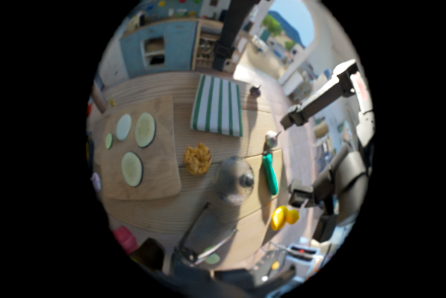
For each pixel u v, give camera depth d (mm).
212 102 270
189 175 195
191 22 653
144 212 106
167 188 149
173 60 1079
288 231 1062
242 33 969
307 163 2002
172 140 188
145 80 208
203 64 1424
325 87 166
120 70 463
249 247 169
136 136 139
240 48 1569
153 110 184
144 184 124
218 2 616
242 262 635
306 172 1850
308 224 1322
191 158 199
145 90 200
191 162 195
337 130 2541
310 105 236
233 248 156
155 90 218
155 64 1027
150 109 181
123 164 100
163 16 444
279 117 1962
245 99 356
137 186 112
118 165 92
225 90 309
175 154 189
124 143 119
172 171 166
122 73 544
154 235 92
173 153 180
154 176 143
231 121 274
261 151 301
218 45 232
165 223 124
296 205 118
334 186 59
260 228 205
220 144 253
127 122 130
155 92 216
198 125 229
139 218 89
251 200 230
